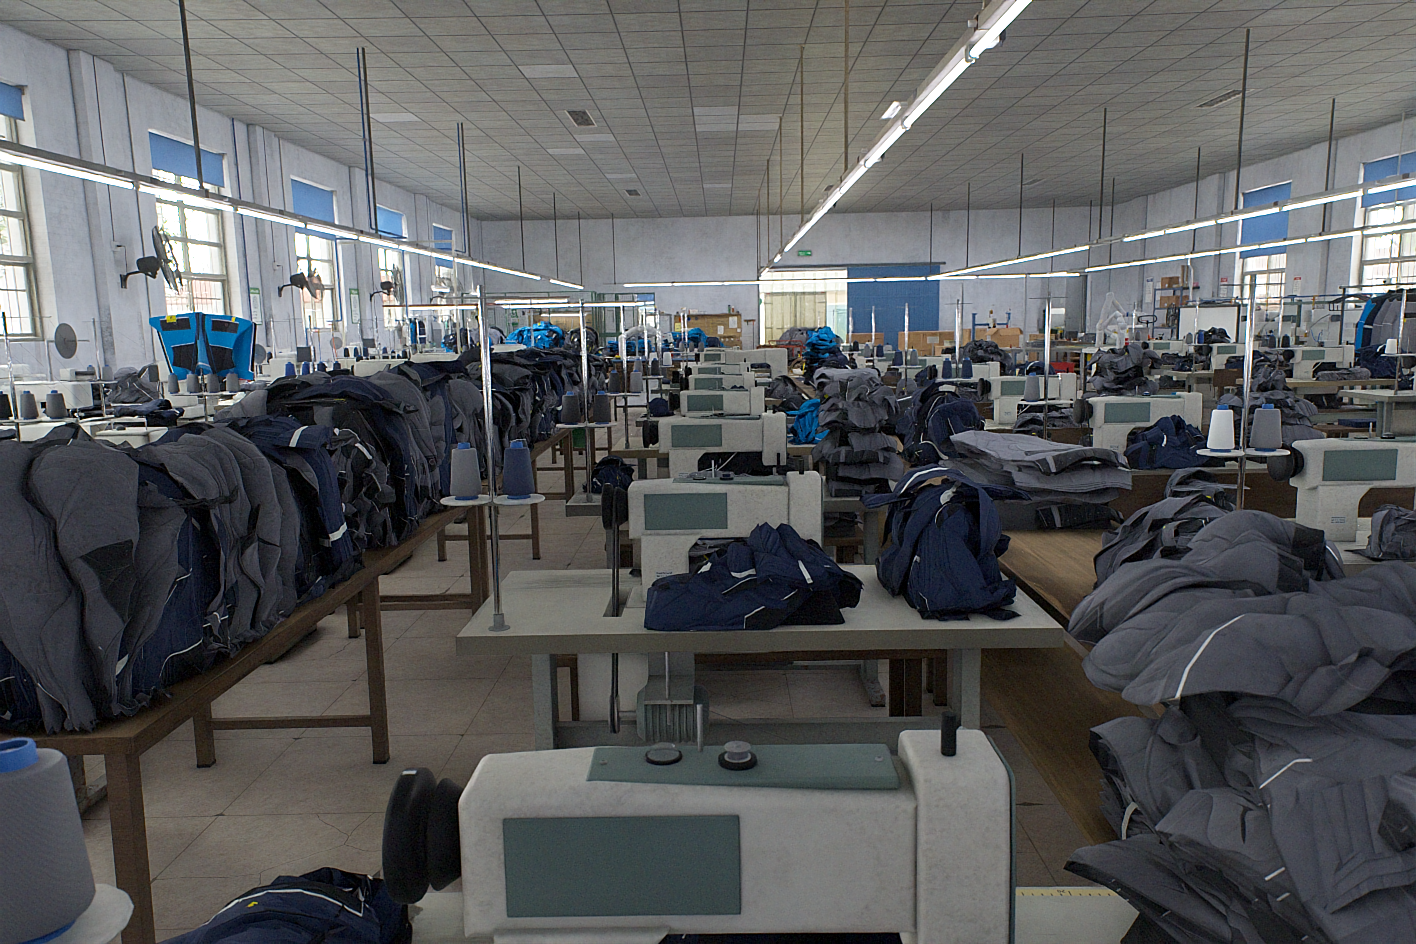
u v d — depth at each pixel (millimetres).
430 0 8939
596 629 2132
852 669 4123
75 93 10508
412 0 8934
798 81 12216
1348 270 17511
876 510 3575
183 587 2186
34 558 1843
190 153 12857
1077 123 15457
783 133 15618
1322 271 18115
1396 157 16387
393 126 14528
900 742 874
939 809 799
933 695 3754
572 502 3636
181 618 2195
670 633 2098
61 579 1862
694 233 27909
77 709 1875
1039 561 2638
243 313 14021
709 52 10807
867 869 810
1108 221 27706
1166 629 857
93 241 10717
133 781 1938
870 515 3777
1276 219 19792
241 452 2511
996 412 5883
